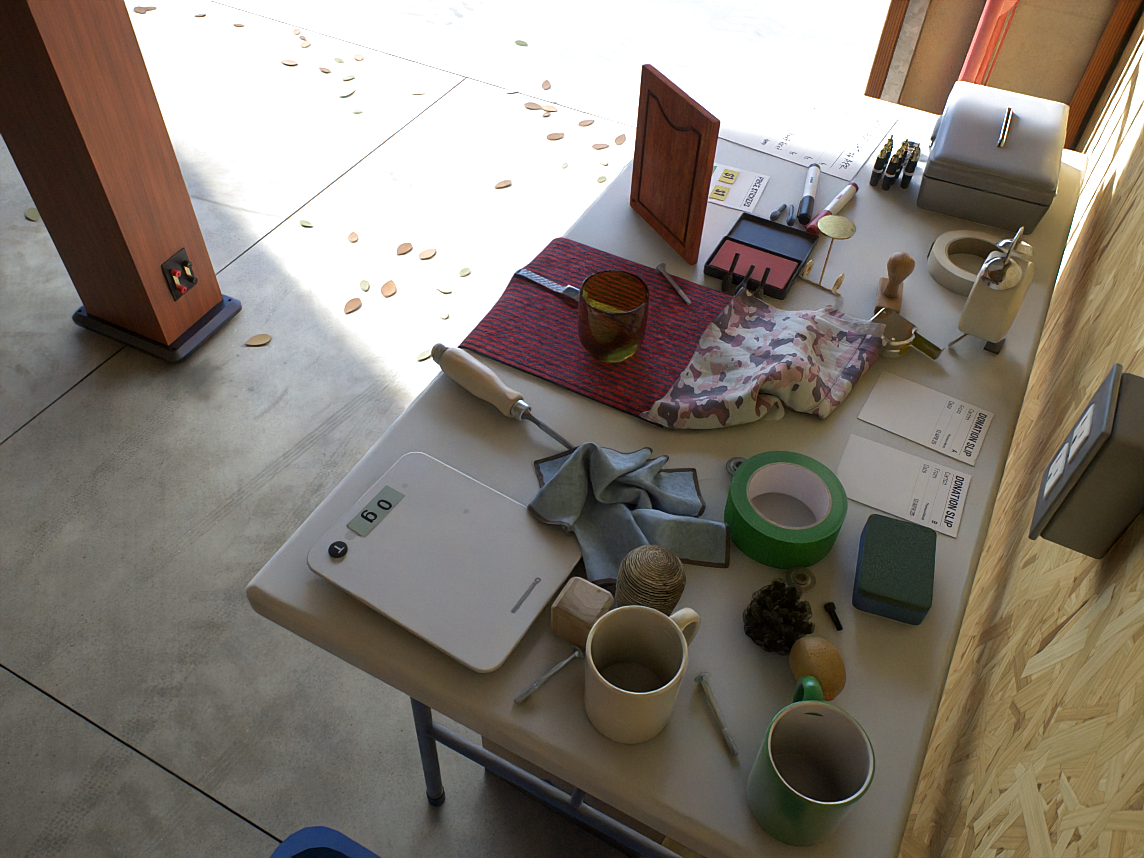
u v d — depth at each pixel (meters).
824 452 0.983
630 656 0.796
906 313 1.138
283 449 1.926
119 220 1.813
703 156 1.075
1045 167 1.217
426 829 1.425
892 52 2.150
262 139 2.717
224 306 2.154
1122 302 0.902
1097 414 0.584
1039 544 0.827
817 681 0.716
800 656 0.778
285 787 1.461
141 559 1.737
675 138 1.114
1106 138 1.587
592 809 1.189
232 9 3.278
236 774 1.473
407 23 3.243
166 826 1.417
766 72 1.540
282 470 1.889
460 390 1.029
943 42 2.164
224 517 1.807
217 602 1.680
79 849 1.391
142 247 1.891
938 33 2.156
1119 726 0.478
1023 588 0.818
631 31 3.249
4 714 1.529
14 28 1.548
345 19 3.250
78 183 1.779
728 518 0.899
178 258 1.990
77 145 1.696
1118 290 0.946
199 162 2.628
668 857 1.150
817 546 0.859
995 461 0.981
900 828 0.726
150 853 1.390
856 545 0.903
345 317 2.206
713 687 0.799
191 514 1.809
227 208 2.485
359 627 0.828
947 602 0.863
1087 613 0.608
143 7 3.261
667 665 0.769
